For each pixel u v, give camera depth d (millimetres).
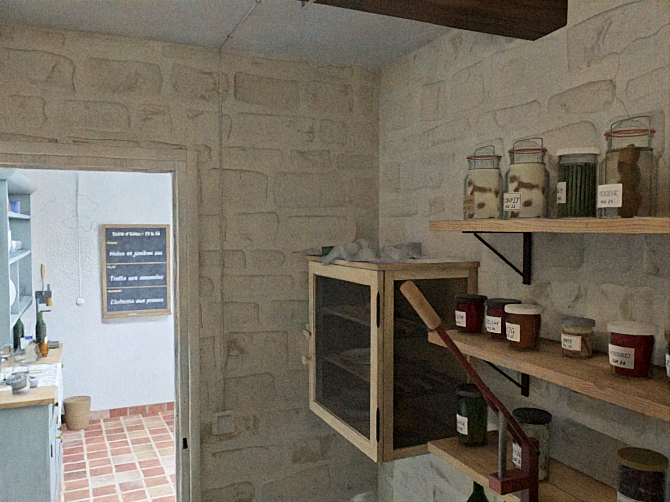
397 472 2239
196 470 2065
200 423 2065
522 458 1177
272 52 2104
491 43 1675
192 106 2025
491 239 1692
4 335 3000
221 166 2058
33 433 3055
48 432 3083
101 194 5426
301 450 2242
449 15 1343
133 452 4697
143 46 1951
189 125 2022
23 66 1808
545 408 1513
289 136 2170
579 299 1398
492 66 1674
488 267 1715
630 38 1254
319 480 2276
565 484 1324
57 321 5318
